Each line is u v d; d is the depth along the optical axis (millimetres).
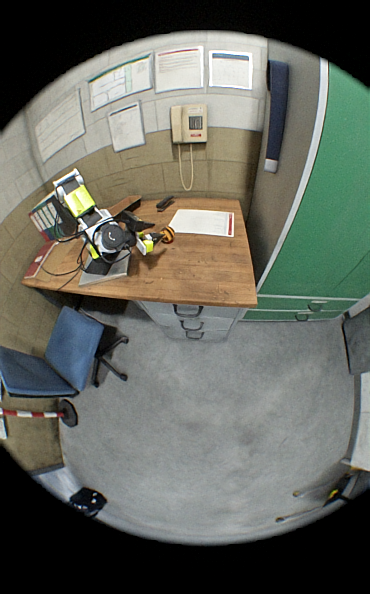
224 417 775
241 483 397
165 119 383
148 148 521
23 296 520
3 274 316
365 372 627
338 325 1103
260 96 236
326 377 853
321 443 497
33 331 594
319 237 404
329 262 494
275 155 343
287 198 355
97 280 453
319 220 350
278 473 409
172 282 462
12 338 362
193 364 995
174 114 328
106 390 825
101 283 462
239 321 1177
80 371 521
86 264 495
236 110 335
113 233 286
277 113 202
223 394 873
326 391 783
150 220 667
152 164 609
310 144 174
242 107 315
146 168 627
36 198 469
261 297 783
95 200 760
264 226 586
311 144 172
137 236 379
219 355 1032
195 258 517
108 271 469
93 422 635
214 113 361
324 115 87
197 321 696
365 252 392
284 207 383
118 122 337
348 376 806
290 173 305
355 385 715
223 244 558
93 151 450
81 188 246
